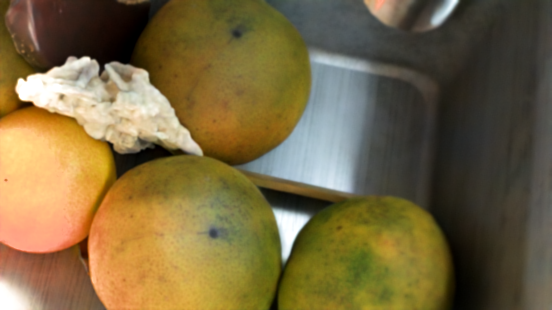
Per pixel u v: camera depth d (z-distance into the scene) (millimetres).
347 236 317
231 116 353
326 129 413
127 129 350
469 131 365
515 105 321
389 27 398
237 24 361
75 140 349
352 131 413
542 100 297
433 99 417
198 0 364
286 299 330
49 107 339
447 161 386
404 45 408
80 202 349
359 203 329
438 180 393
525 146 303
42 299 385
